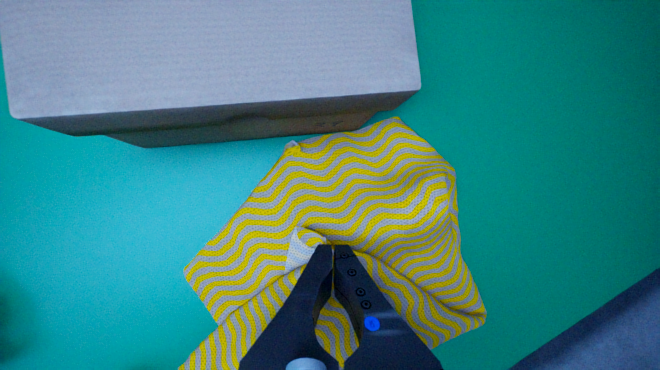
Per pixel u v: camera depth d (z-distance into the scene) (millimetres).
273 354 122
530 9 281
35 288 209
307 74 135
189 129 180
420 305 215
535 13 281
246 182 234
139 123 141
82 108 120
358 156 238
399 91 143
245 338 211
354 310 156
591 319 1183
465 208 263
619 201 289
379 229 210
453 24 267
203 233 228
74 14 121
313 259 171
